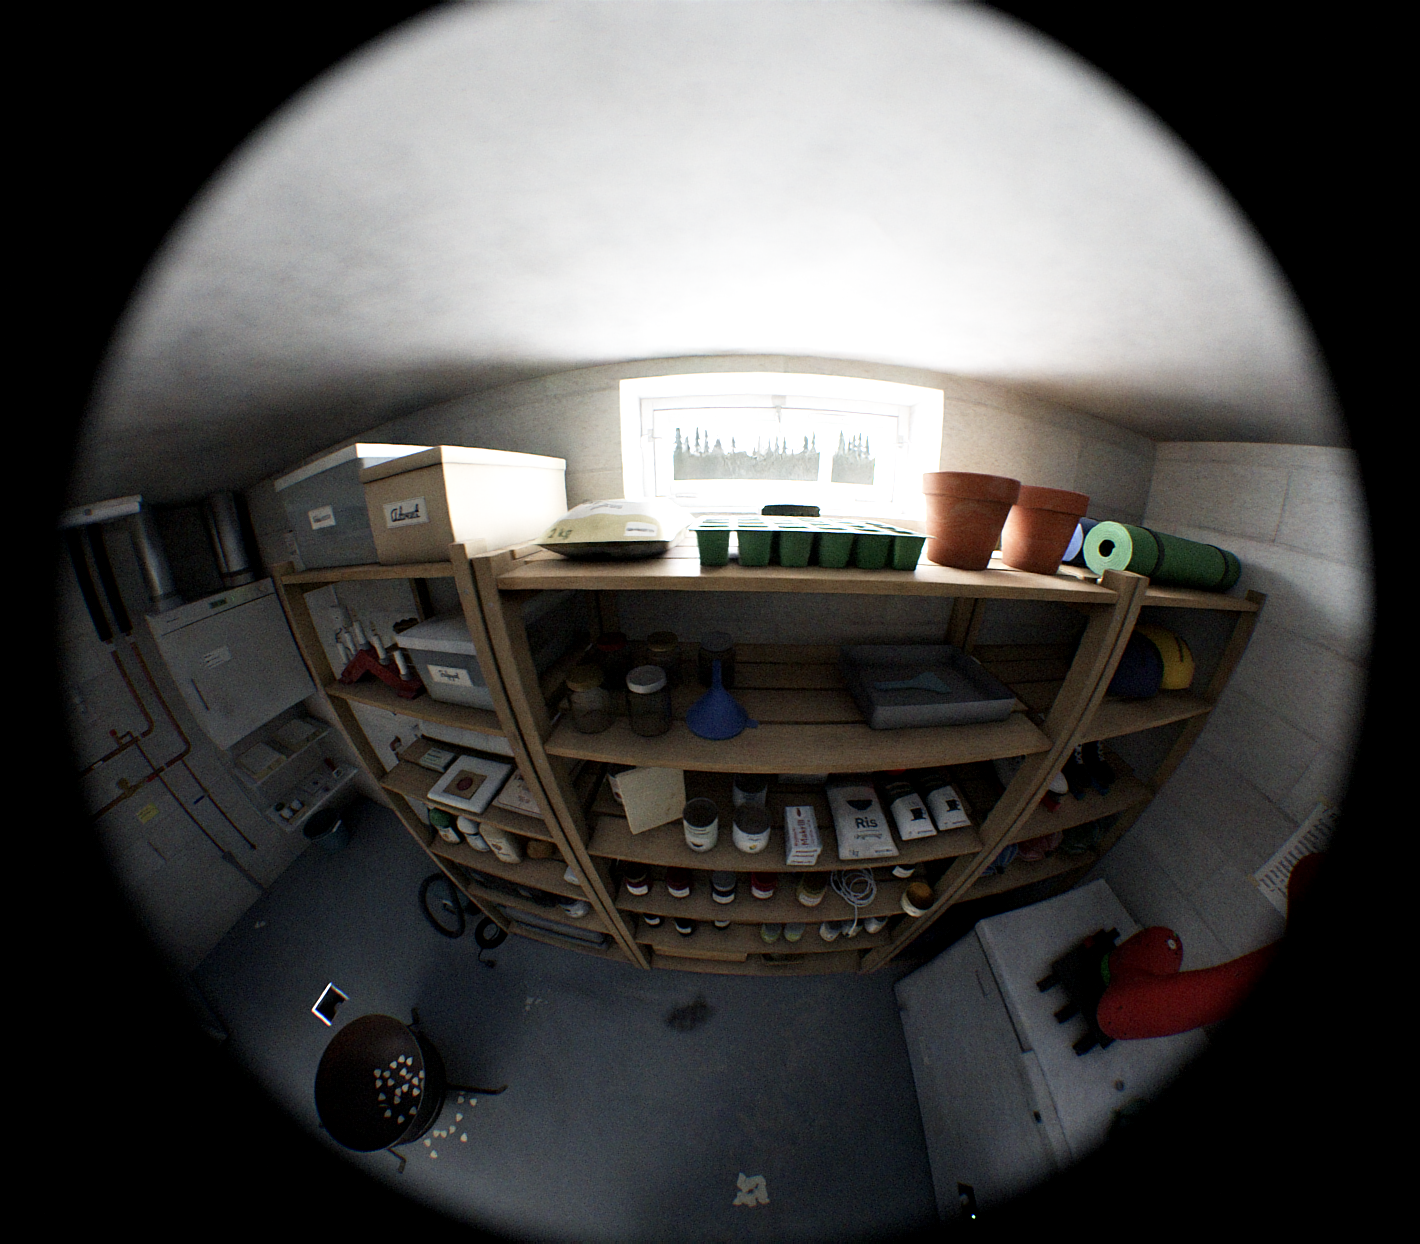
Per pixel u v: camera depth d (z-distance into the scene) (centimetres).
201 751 64.7
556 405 68.8
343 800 148.2
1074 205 10.3
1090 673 36.8
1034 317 29.1
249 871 71.0
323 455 74.8
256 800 89.1
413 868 127.6
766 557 40.3
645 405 82.7
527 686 46.1
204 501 65.3
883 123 10.3
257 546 92.3
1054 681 59.9
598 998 89.6
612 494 76.3
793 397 79.1
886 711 50.7
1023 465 63.7
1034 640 80.6
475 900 93.1
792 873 81.4
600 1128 42.8
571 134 11.8
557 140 12.1
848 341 51.9
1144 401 36.6
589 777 79.5
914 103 7.9
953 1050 44.9
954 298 31.4
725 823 69.5
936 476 39.8
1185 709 39.4
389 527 39.5
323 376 34.8
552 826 58.8
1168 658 45.8
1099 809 52.6
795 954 103.5
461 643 46.8
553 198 18.2
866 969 92.9
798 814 62.8
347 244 13.9
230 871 60.5
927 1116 36.2
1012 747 43.7
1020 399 57.8
